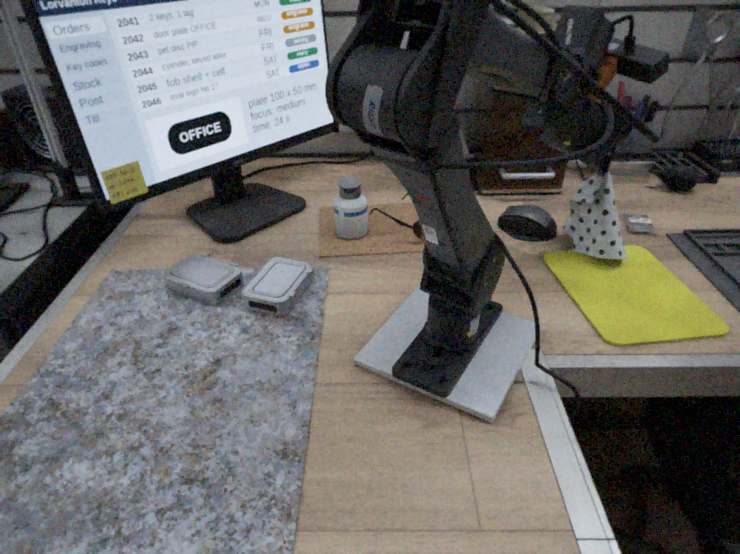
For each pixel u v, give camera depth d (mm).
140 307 743
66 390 612
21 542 461
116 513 482
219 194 966
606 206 769
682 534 1279
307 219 958
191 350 666
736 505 809
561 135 644
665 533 1282
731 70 1090
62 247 850
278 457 530
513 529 464
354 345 670
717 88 1111
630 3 1018
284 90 943
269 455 532
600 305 723
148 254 866
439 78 360
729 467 856
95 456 535
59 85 679
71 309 744
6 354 788
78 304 754
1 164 1047
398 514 478
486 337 661
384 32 403
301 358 650
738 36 1051
